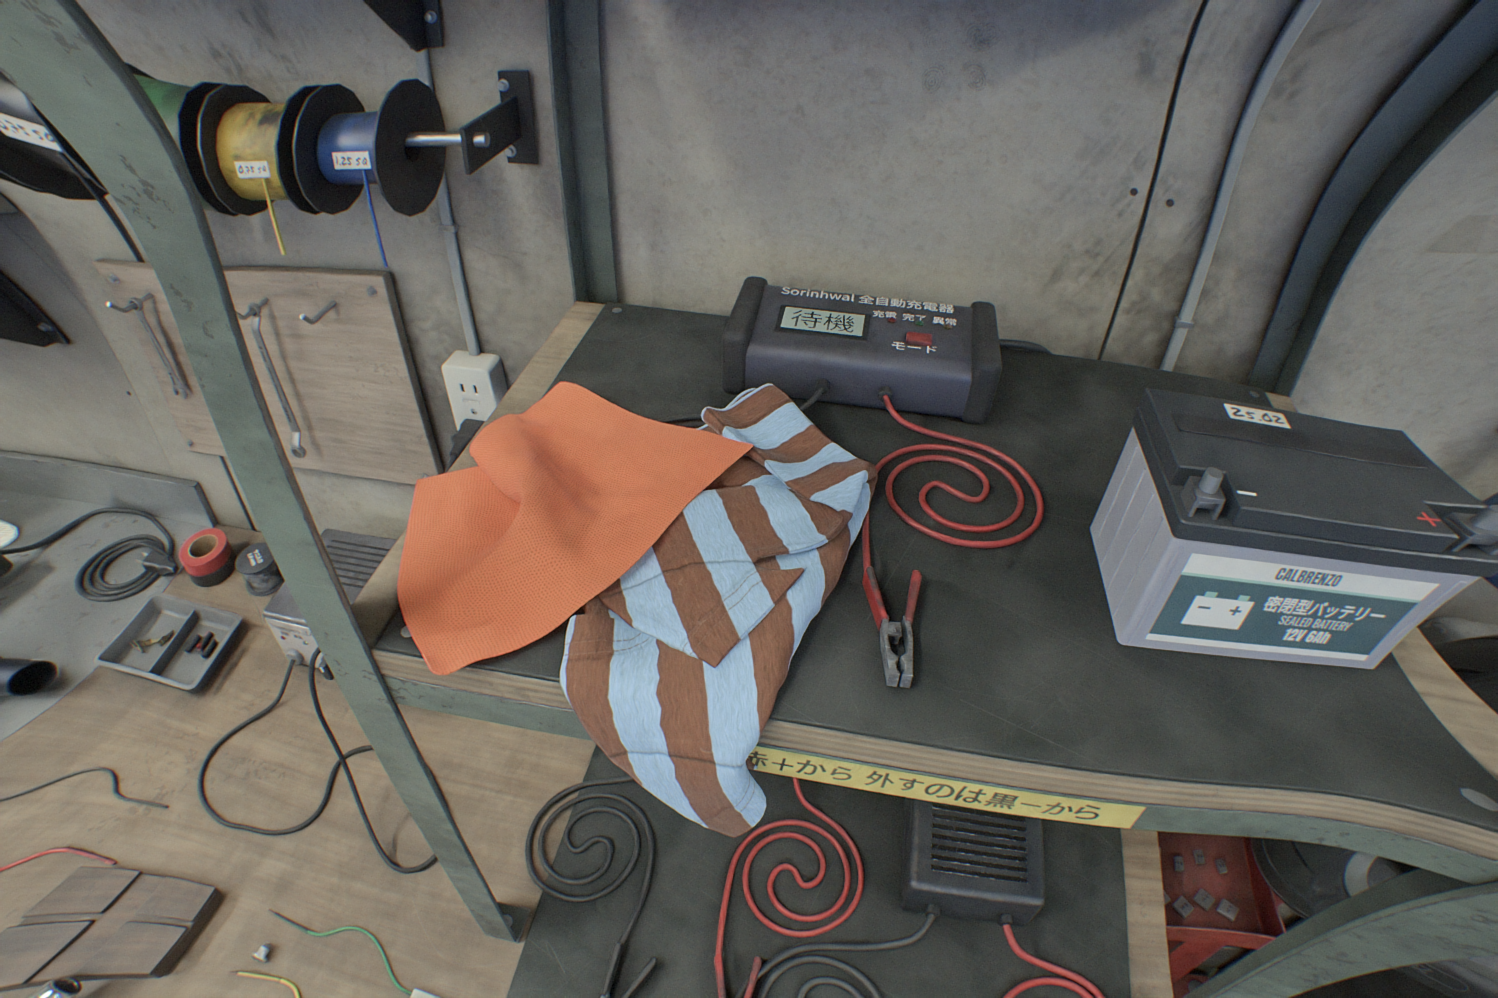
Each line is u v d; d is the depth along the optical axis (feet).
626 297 2.145
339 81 1.847
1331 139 1.539
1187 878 2.945
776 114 1.764
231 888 2.027
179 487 2.997
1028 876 1.983
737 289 2.070
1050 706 1.132
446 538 1.347
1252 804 1.056
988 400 1.596
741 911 2.091
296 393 2.523
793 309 1.697
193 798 2.223
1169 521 1.076
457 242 2.122
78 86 0.647
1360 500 1.032
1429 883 1.217
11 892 2.046
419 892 2.090
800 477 1.410
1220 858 3.001
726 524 1.315
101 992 1.866
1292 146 1.559
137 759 2.306
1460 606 2.295
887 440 1.602
